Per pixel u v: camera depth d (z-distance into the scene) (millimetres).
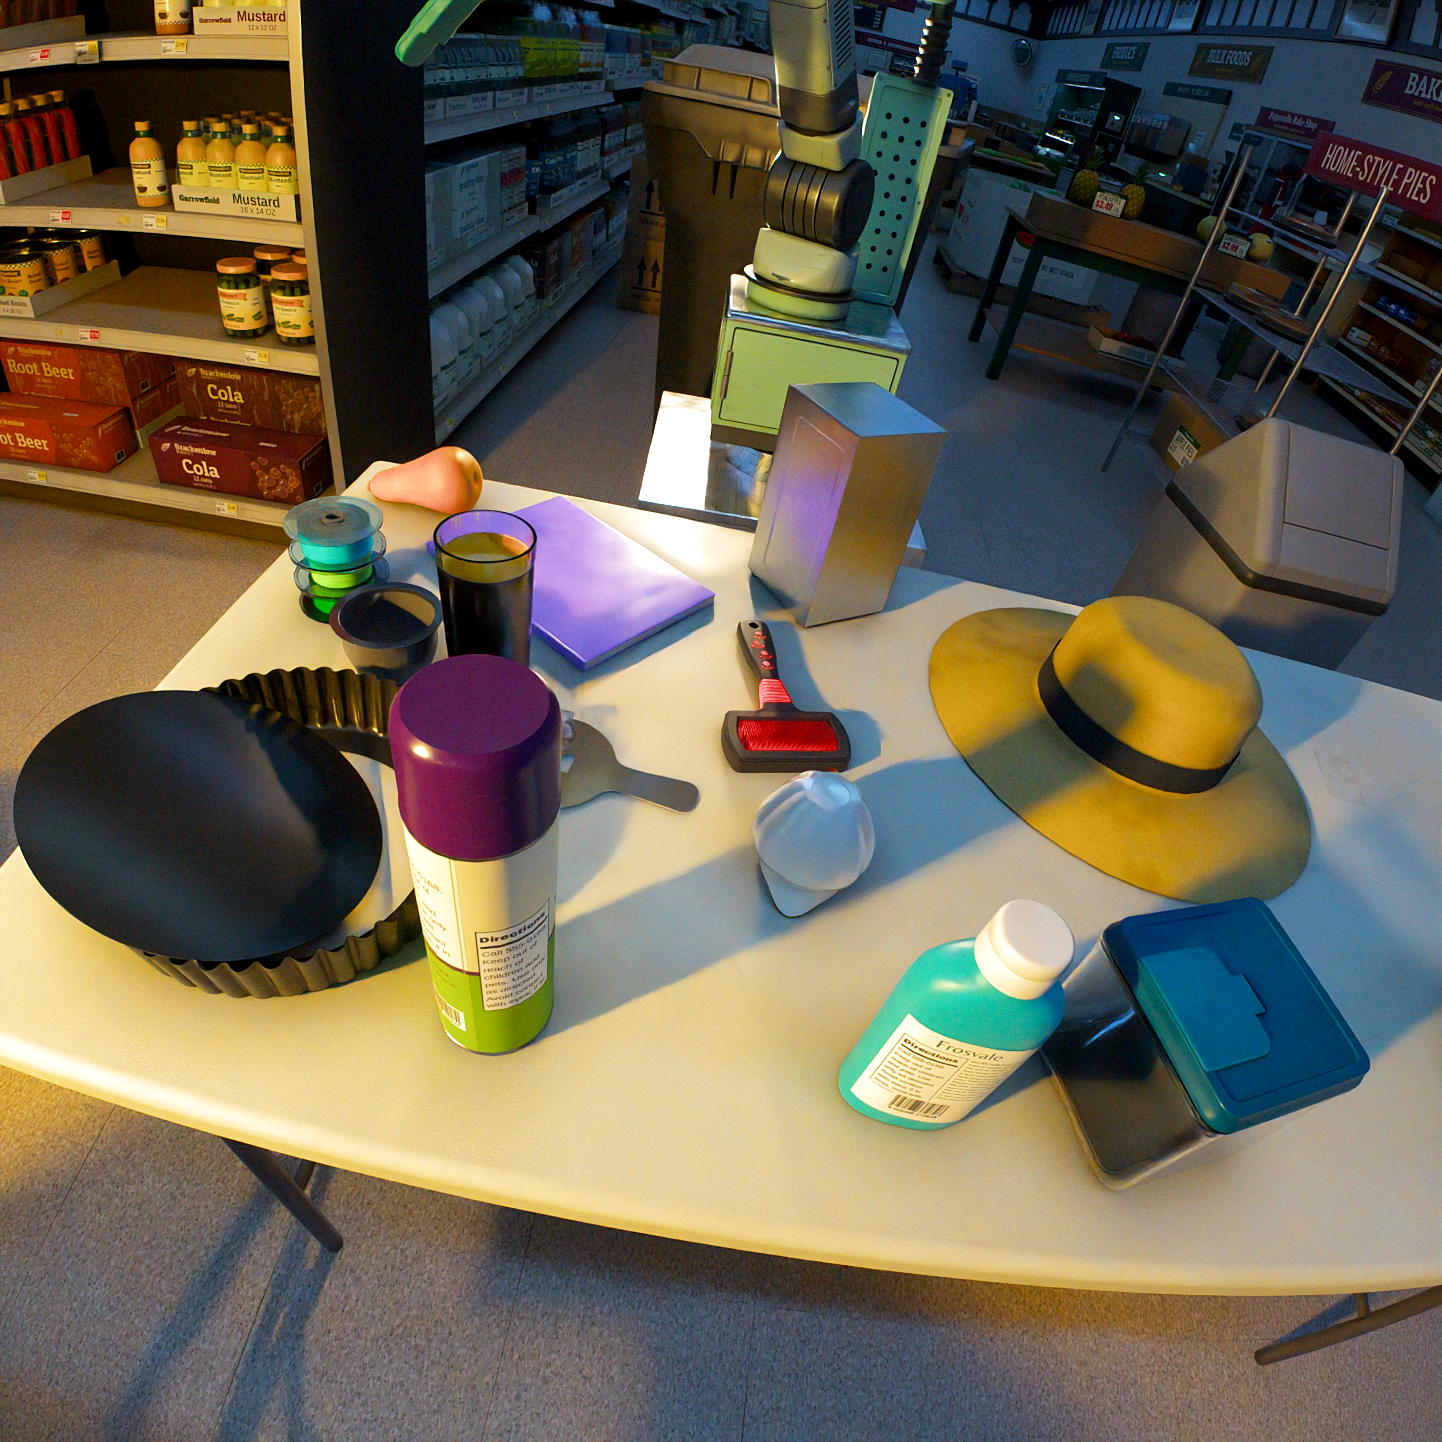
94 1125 964
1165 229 3523
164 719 480
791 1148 416
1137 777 645
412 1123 393
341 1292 892
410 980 449
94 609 1683
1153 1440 876
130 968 421
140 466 1864
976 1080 379
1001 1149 431
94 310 1628
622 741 616
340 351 1572
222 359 1583
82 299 1673
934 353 4103
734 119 1753
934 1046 364
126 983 414
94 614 1671
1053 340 4037
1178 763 627
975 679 734
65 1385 738
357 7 1259
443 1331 884
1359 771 755
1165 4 9582
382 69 1413
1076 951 539
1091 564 2612
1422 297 1867
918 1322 969
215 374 1776
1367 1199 427
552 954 403
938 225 7666
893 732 676
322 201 1359
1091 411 3885
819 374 1063
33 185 1467
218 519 1928
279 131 1331
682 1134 413
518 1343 889
